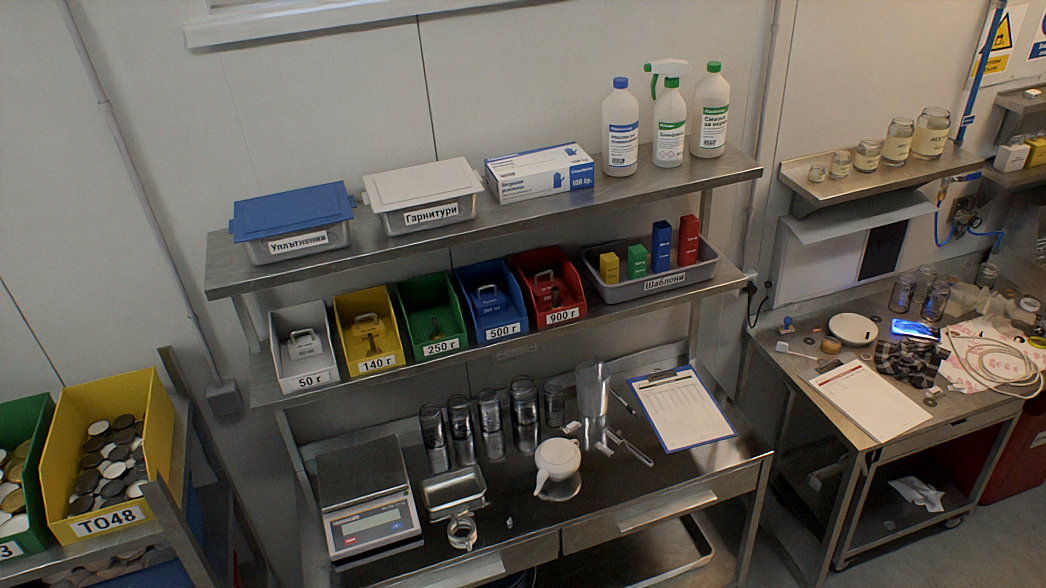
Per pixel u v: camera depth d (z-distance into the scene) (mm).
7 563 1461
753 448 2084
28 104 1412
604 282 1971
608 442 2131
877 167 2144
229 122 1558
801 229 2207
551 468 1975
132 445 1679
